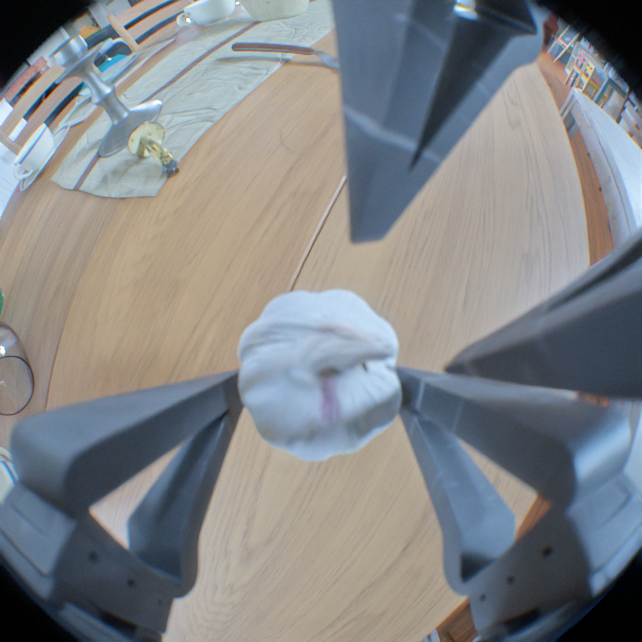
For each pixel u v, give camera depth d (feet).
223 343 0.504
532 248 0.476
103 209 0.623
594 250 2.804
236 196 0.562
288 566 0.411
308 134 0.580
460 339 0.463
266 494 0.446
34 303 0.608
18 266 0.675
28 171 0.781
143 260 0.561
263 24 0.824
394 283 0.493
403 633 0.333
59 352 0.553
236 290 0.520
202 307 0.522
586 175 3.048
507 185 0.508
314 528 0.426
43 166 0.726
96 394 0.516
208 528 0.440
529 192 0.500
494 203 0.503
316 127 0.583
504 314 0.460
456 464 0.200
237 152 0.591
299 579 0.402
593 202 2.938
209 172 0.588
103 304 0.556
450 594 0.352
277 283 0.514
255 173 0.570
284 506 0.439
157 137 0.589
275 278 0.516
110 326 0.542
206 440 0.231
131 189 0.611
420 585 0.371
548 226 0.480
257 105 0.628
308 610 0.380
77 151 0.749
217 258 0.538
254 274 0.522
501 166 0.519
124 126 0.636
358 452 0.447
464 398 0.166
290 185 0.553
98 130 0.755
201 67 0.743
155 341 0.521
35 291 0.617
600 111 0.524
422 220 0.510
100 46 0.280
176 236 0.561
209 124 0.624
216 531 0.437
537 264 0.469
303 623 0.370
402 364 0.466
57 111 2.602
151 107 0.667
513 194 0.503
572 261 0.459
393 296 0.489
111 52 2.627
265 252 0.528
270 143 0.586
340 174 0.547
